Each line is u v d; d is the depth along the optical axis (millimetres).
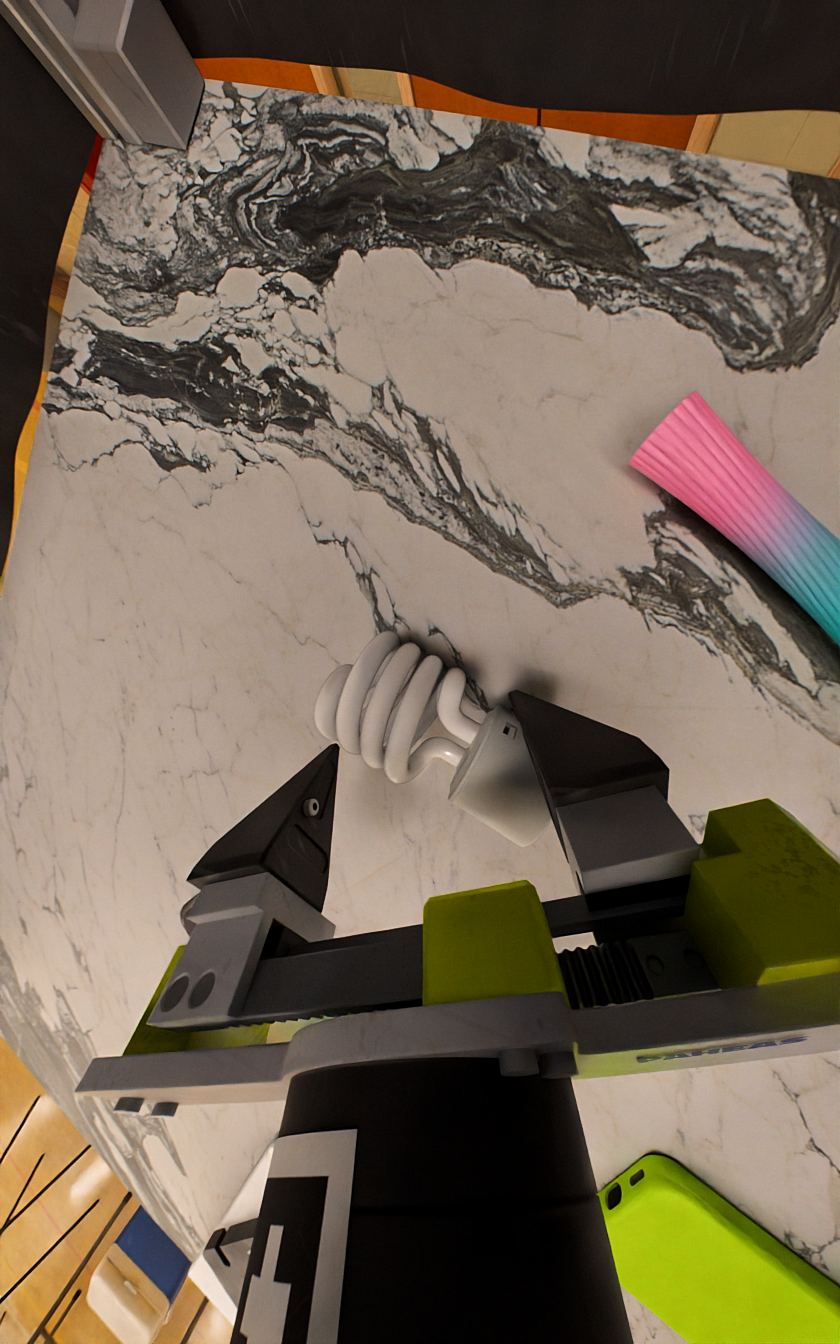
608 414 135
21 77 172
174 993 73
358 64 152
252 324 178
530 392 143
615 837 64
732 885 52
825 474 117
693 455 109
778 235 116
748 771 130
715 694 131
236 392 184
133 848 233
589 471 138
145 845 229
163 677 213
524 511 147
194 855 217
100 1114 271
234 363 183
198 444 193
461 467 153
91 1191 1844
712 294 123
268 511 183
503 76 131
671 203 124
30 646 250
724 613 129
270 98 167
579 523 141
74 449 222
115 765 232
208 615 200
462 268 147
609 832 65
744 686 128
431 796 168
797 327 117
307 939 92
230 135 174
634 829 64
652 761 70
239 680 196
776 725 126
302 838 104
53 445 228
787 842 54
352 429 166
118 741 229
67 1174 1904
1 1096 2055
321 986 67
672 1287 139
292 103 164
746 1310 131
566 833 68
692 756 135
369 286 159
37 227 203
